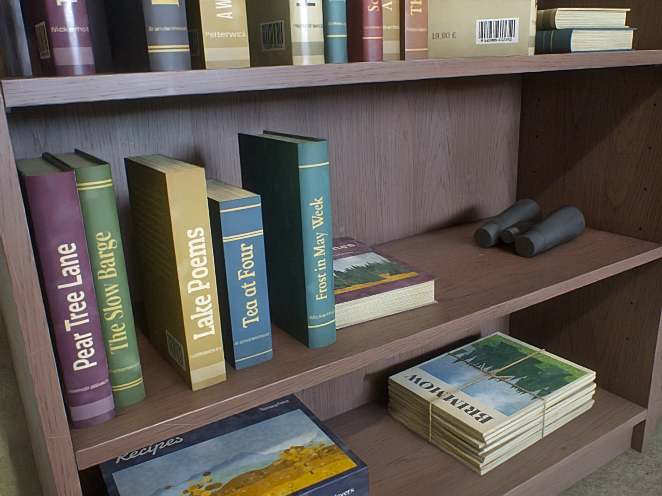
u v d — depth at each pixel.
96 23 0.684
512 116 1.098
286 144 0.593
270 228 0.661
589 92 0.983
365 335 0.665
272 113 0.832
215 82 0.474
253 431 0.805
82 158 0.550
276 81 0.503
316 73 0.522
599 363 1.071
